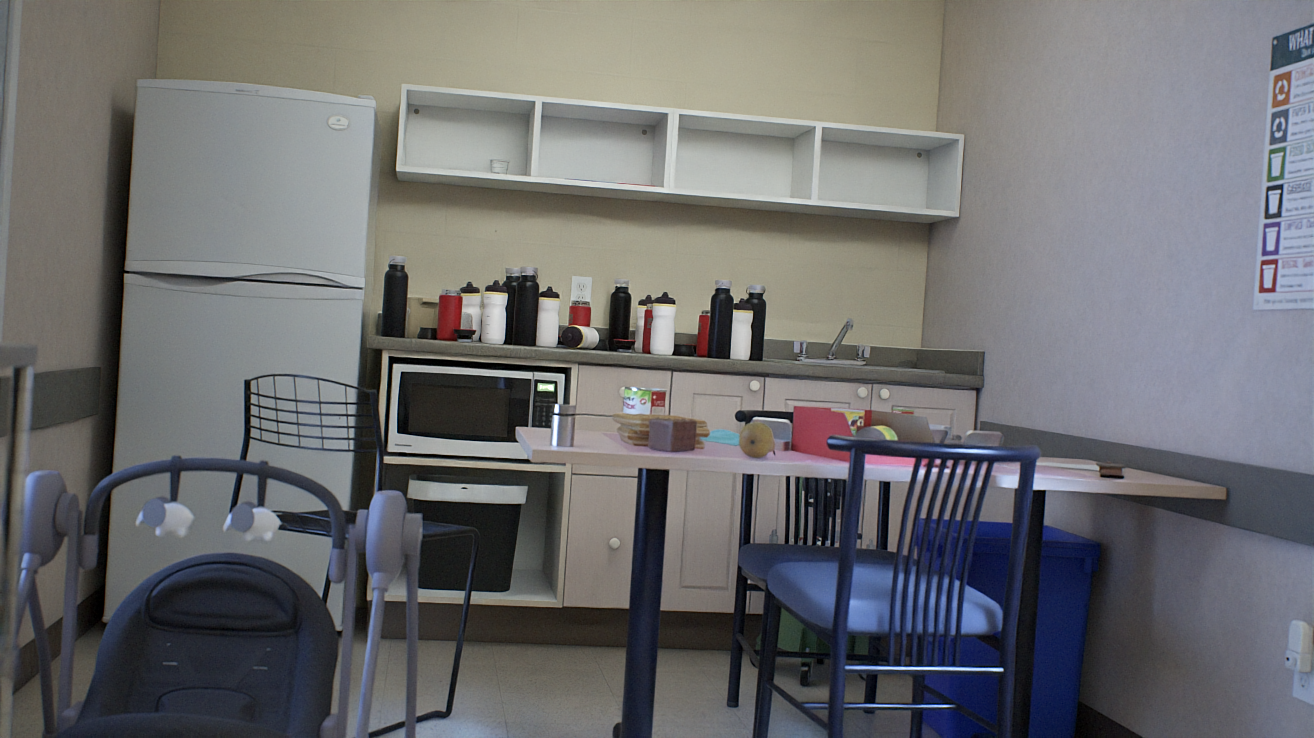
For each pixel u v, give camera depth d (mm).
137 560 4268
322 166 4314
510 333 4696
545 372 4578
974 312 4794
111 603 4268
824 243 5239
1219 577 3223
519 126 5060
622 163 5115
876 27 5249
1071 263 4081
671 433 3113
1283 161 3072
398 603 4541
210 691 2802
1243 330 3190
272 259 4292
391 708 3710
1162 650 3449
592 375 4514
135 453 4263
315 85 4966
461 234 5049
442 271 5043
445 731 3529
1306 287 2962
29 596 2849
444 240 5041
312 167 4308
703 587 4583
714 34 5164
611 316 5002
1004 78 4664
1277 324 3063
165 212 4255
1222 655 3191
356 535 2749
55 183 3713
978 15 4932
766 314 5213
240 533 4295
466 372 4477
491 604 4484
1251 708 3068
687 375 4557
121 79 4380
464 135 5033
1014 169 4534
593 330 4727
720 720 3808
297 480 2767
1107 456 3758
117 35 4291
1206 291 3355
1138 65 3758
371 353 5013
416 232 5026
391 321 4424
